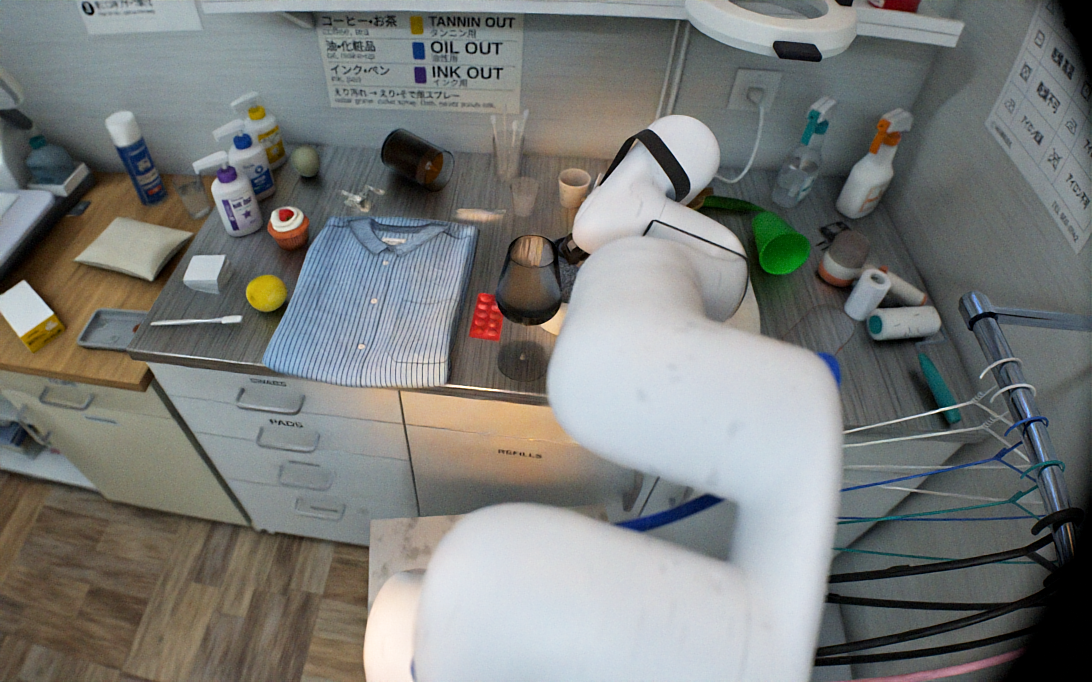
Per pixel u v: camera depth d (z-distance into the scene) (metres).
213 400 1.072
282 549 1.572
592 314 0.304
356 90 1.228
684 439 0.268
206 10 0.971
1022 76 0.736
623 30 1.052
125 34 1.212
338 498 1.296
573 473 1.045
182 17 1.164
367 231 1.091
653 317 0.288
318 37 1.155
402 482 1.183
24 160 1.349
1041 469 0.422
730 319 0.903
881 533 1.031
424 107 1.231
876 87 1.031
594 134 1.215
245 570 1.537
